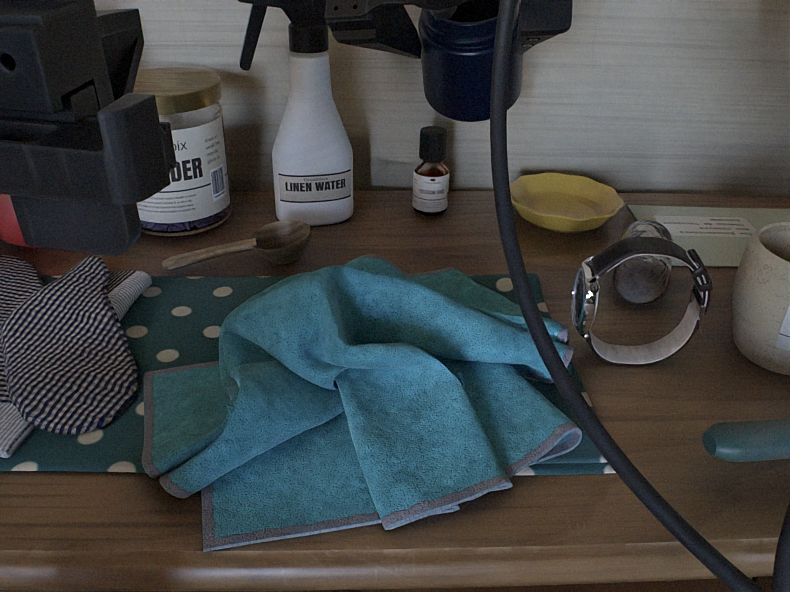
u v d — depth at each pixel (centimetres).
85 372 40.0
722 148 68.3
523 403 38.5
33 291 48.3
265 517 32.7
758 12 61.5
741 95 65.5
